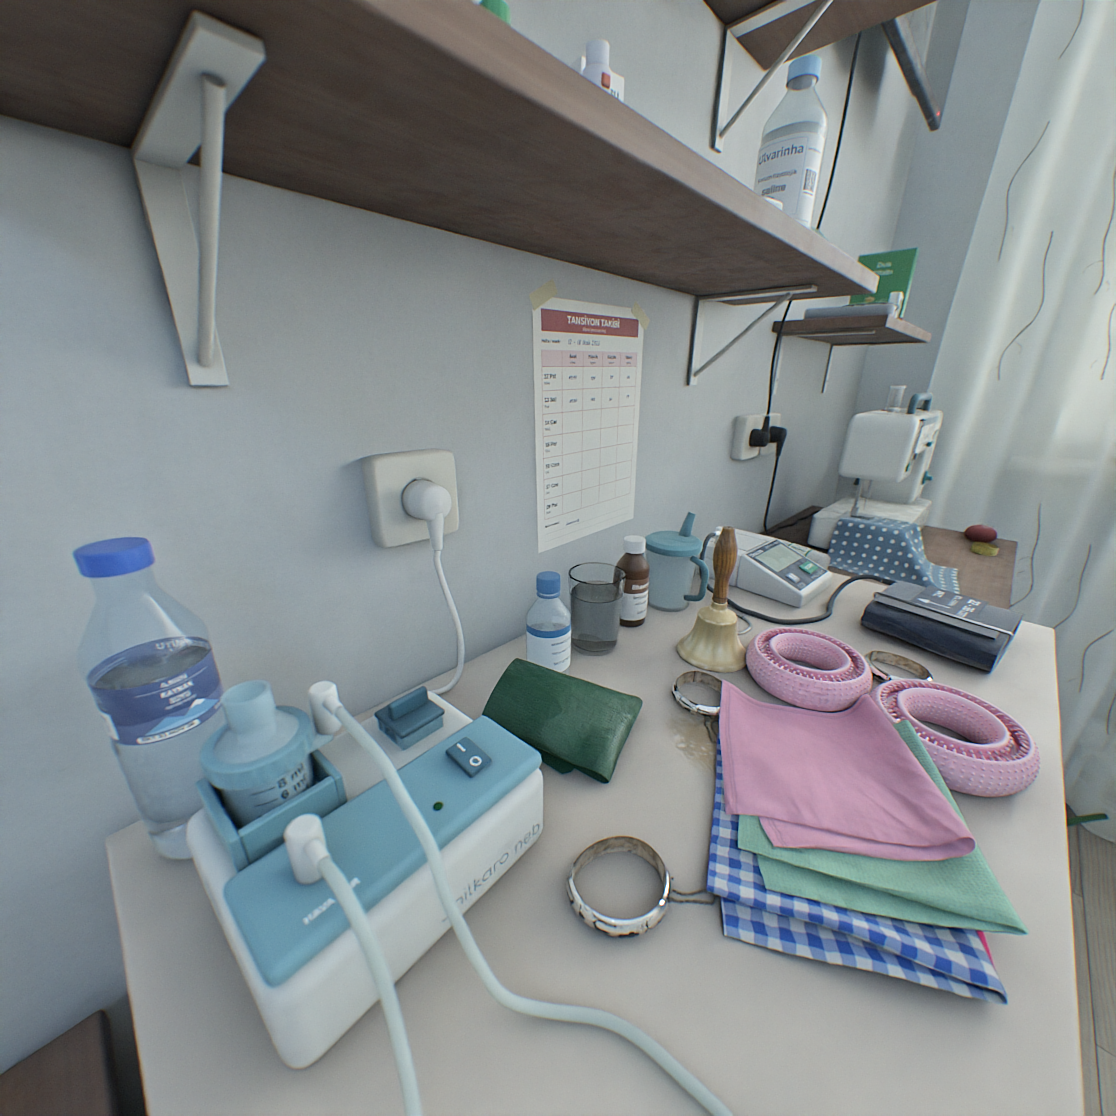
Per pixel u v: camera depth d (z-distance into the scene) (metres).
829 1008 0.248
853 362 1.398
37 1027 0.350
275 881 0.224
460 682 0.506
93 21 0.172
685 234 0.413
